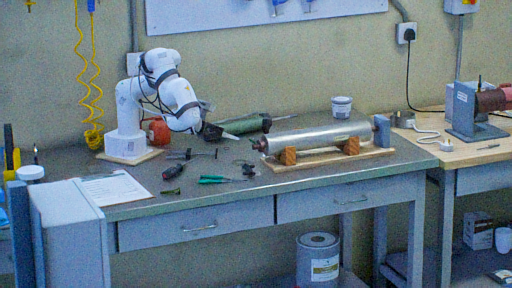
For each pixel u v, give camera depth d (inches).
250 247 186.80
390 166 158.77
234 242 185.23
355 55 184.39
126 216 143.92
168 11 167.82
